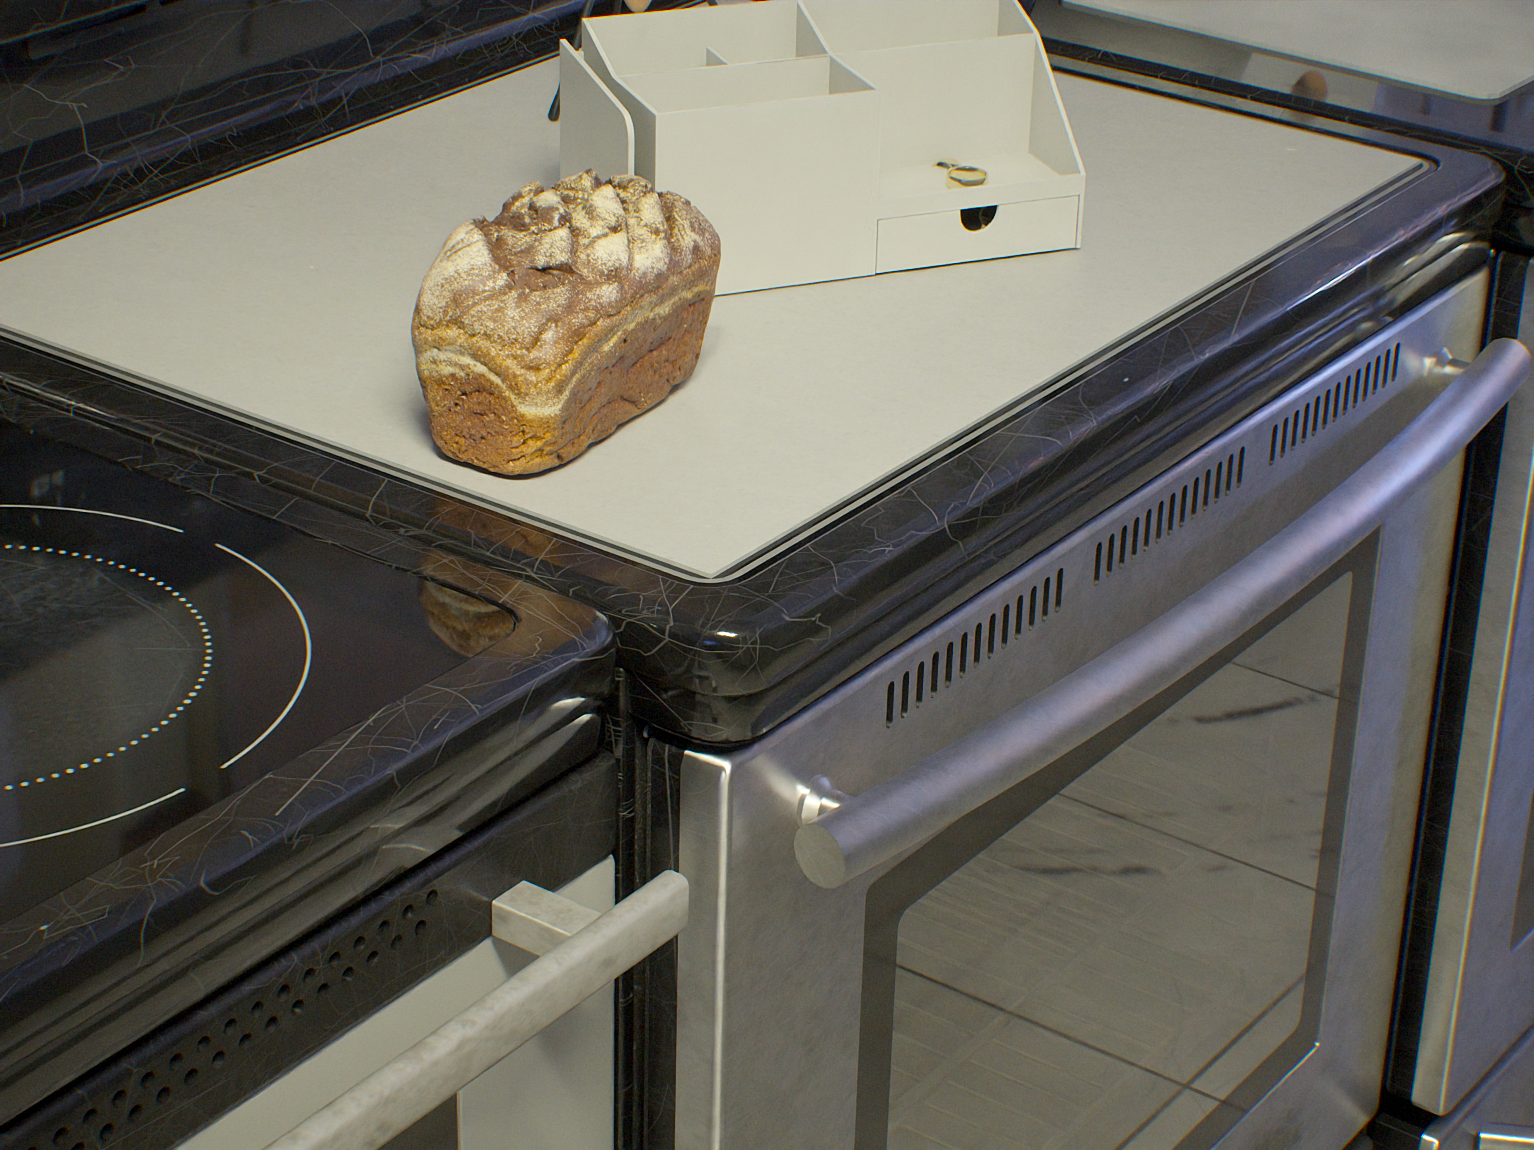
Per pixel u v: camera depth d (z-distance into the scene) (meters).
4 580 1.345
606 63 1.639
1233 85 1.974
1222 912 2.099
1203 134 1.885
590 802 1.348
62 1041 1.113
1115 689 1.493
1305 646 1.890
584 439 1.451
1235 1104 1.944
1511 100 1.963
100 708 1.250
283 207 1.739
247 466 1.454
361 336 1.582
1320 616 1.878
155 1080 1.164
